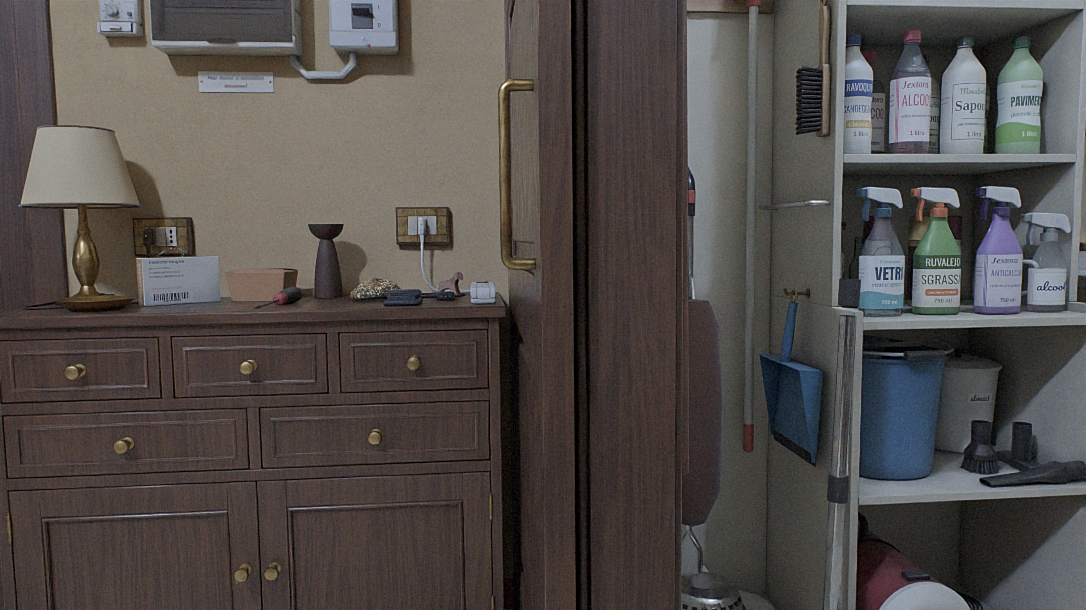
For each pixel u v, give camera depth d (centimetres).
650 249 102.8
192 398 148.0
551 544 100.2
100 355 145.6
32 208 175.9
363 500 153.0
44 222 176.4
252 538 151.5
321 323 149.1
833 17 158.1
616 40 99.9
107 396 146.4
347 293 185.9
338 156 182.8
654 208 102.4
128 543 149.4
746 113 191.5
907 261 197.4
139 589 150.4
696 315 177.9
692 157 191.1
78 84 175.8
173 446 148.4
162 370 146.9
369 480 152.7
